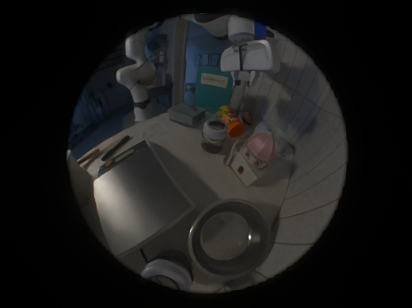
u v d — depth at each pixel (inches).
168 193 5.43
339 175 2.15
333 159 3.29
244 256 3.96
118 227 3.02
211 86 14.03
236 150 8.76
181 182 8.22
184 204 5.15
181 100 54.62
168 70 39.88
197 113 12.56
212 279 2.85
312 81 7.40
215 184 8.57
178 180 8.30
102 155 8.02
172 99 52.55
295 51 6.10
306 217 3.24
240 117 19.03
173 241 4.77
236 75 8.73
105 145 9.17
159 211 4.55
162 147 10.61
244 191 8.36
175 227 5.56
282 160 12.09
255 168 7.38
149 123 13.49
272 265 2.20
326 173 3.62
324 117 6.64
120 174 5.39
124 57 54.38
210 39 65.17
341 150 2.54
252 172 7.34
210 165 9.91
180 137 12.15
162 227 3.96
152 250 3.85
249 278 2.19
